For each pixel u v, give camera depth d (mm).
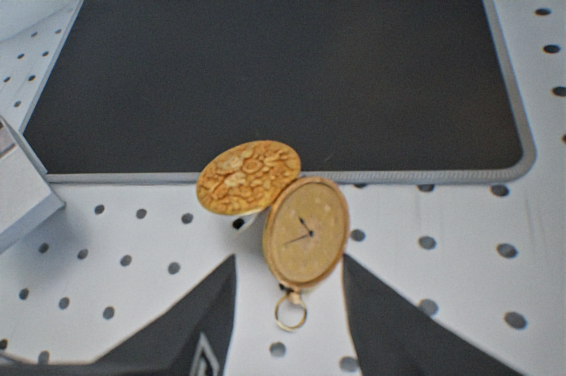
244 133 203
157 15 280
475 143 163
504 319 141
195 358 85
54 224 216
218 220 186
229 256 121
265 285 164
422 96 182
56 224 216
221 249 179
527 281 137
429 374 64
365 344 93
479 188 157
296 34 228
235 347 156
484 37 188
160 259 186
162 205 200
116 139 230
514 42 184
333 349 145
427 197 161
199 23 260
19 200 196
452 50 190
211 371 96
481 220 151
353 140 182
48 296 194
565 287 132
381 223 162
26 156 191
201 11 266
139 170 213
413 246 154
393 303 85
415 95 184
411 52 196
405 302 85
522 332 130
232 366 153
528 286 136
